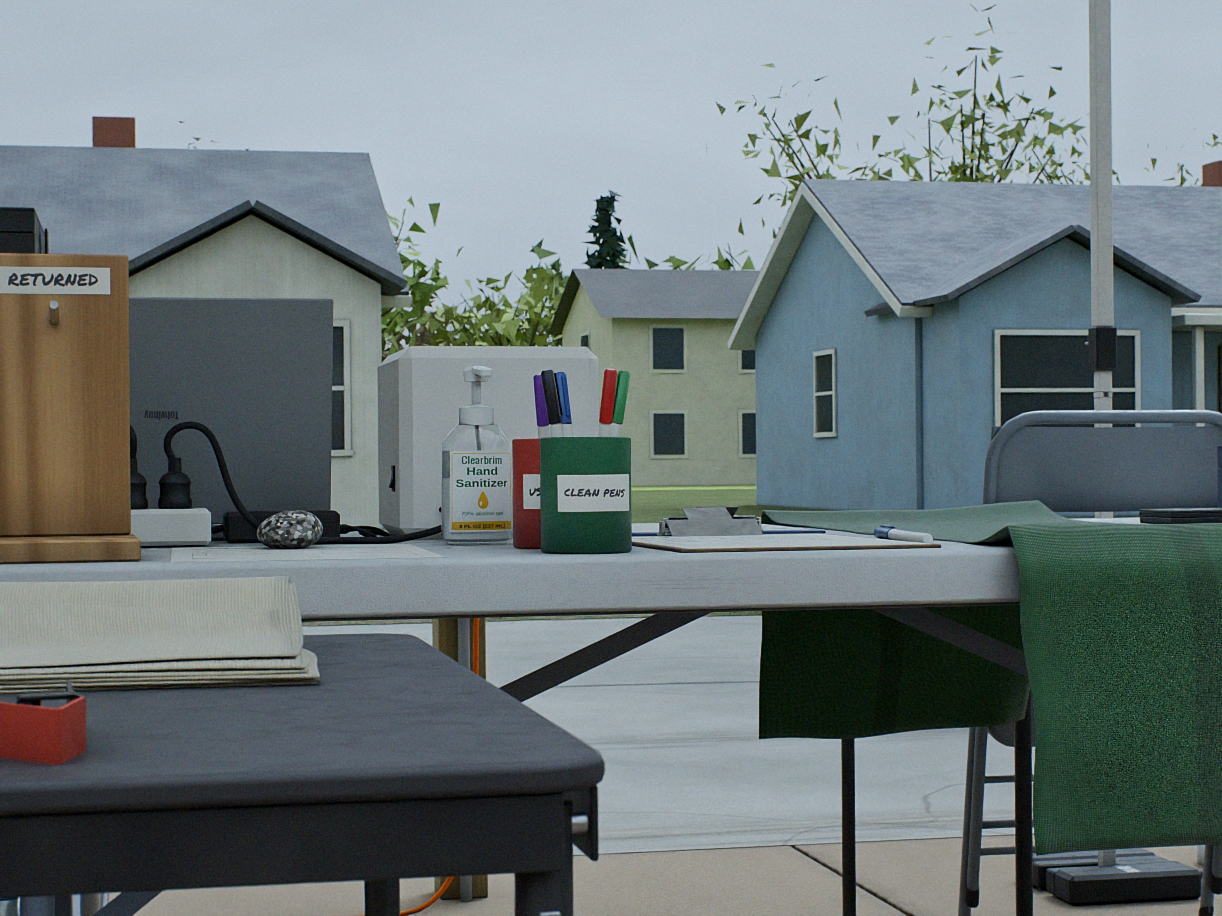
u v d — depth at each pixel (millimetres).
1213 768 1843
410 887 4207
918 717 2651
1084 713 1816
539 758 793
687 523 2109
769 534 2136
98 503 1810
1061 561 1819
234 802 760
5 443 1792
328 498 2186
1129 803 1828
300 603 1712
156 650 1102
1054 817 1815
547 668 2137
